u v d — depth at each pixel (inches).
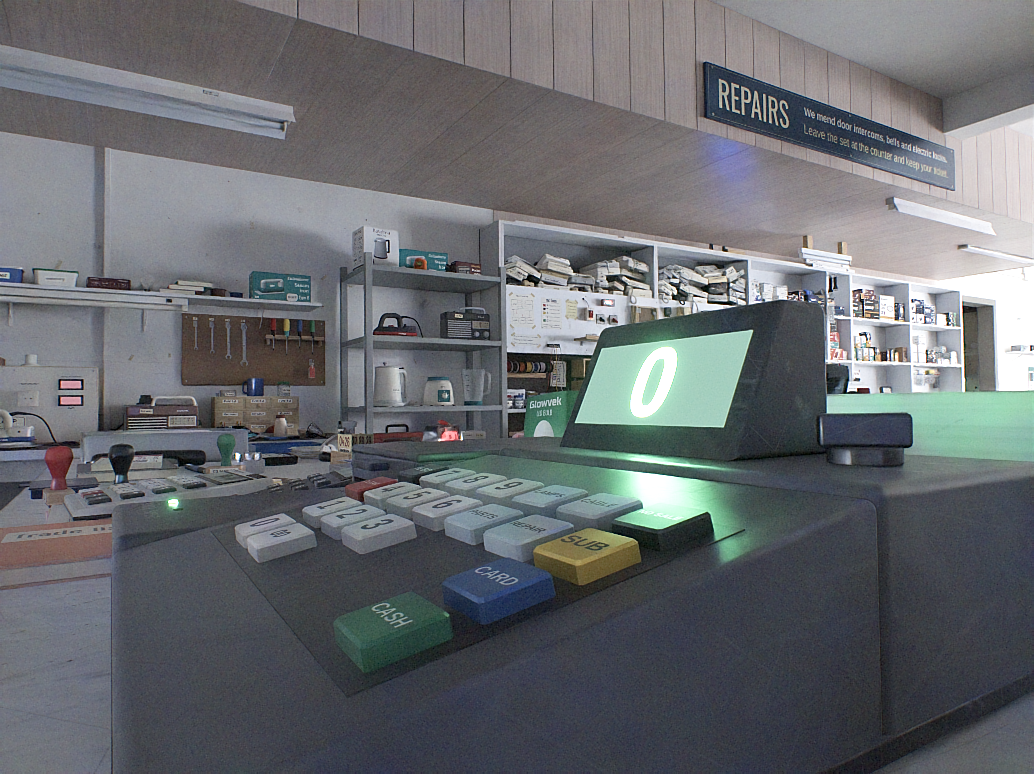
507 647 5.25
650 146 128.72
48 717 9.12
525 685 5.04
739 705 6.22
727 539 6.88
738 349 11.53
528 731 5.04
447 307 162.08
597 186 152.08
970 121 160.00
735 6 125.63
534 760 5.06
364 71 98.48
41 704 9.52
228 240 136.96
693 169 141.82
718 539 6.88
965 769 7.56
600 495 8.59
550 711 5.15
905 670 7.65
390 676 5.05
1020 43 140.02
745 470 9.25
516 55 101.27
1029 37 137.73
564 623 5.51
